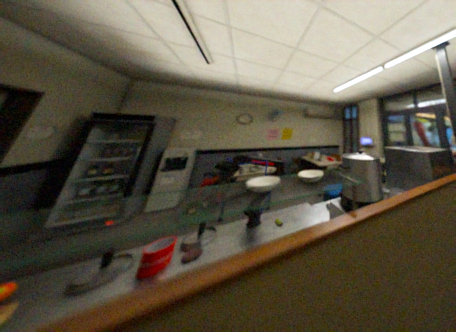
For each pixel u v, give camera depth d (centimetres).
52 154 155.3
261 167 228.0
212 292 25.3
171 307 22.3
